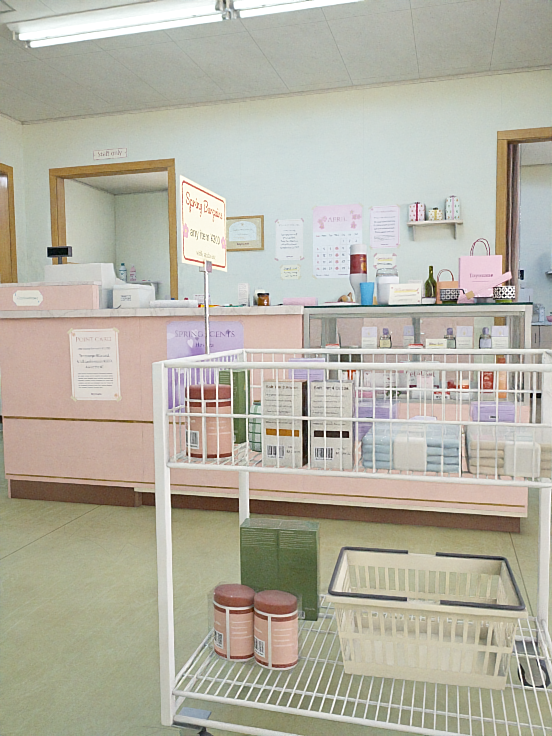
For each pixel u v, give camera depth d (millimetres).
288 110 4610
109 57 3942
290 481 2727
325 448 1091
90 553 2370
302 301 3092
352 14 3419
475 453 1045
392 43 3786
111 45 3770
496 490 2506
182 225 1251
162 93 4578
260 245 4741
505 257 4298
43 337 2993
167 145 4875
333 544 2436
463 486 2538
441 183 4371
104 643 1708
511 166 4384
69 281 2891
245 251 4777
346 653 1284
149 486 2907
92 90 4503
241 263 4793
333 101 4520
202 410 1146
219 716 1388
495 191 4284
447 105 4322
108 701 1447
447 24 3548
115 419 2926
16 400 3059
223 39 3707
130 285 3054
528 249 6942
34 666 1598
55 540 2515
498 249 4297
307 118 4578
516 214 4404
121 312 2832
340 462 1086
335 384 1098
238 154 4733
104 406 2936
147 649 1674
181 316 2801
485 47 3857
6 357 3055
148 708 1420
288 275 4702
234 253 4801
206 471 2827
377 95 4438
